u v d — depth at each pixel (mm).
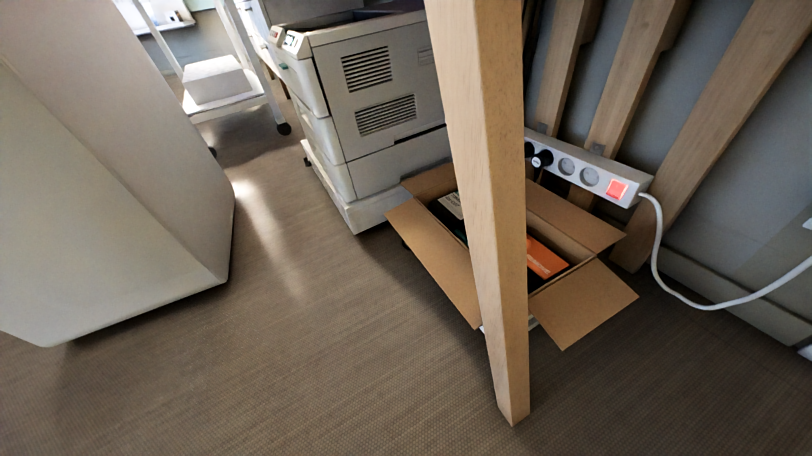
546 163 607
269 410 497
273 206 981
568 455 401
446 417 454
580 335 372
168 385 555
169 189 621
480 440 427
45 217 468
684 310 531
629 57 447
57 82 429
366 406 481
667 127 494
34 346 668
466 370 503
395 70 582
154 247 568
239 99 1282
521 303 312
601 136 536
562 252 503
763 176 417
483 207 249
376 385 504
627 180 488
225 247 789
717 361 462
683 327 508
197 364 580
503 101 202
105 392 561
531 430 428
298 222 893
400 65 581
